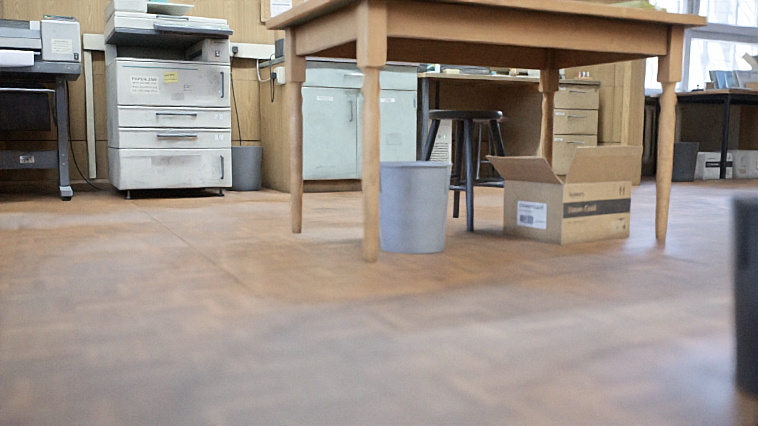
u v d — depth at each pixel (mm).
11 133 4113
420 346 1191
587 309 1452
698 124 6756
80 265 1900
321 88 4193
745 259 957
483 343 1210
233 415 895
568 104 4959
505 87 5370
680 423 878
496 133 2770
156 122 3755
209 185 3912
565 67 2858
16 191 4140
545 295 1576
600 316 1396
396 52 2637
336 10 2102
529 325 1327
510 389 992
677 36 2363
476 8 2037
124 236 2436
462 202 3732
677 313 1423
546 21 2149
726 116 5514
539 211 2367
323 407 923
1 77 3902
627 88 4943
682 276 1798
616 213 2445
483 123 4999
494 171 5548
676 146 5479
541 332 1280
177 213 3144
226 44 3870
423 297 1550
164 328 1292
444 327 1310
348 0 1965
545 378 1038
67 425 862
